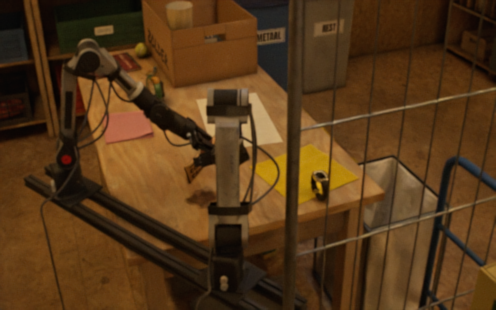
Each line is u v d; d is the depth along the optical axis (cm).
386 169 259.8
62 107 156.4
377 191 174.2
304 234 177.6
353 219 179.8
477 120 404.4
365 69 485.0
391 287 237.6
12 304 258.6
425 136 385.8
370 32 503.6
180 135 171.2
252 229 161.1
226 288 132.2
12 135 395.8
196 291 231.2
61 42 366.9
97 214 161.2
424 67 487.5
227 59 243.9
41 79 371.2
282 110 221.4
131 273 240.6
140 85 161.1
